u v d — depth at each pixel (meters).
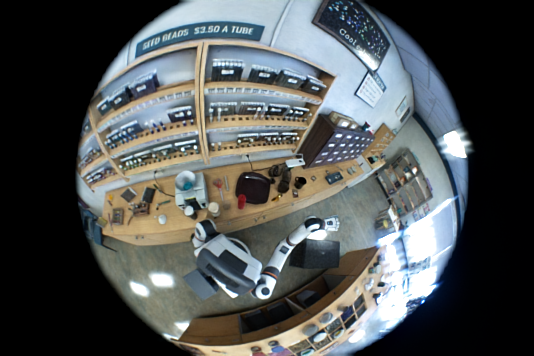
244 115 0.666
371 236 2.104
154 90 0.263
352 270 0.992
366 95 0.874
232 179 1.039
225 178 1.008
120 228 0.378
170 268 0.928
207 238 0.495
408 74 0.502
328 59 0.515
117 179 0.378
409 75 0.512
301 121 0.842
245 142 0.864
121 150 0.303
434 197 1.321
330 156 1.275
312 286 1.225
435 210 1.196
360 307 0.508
